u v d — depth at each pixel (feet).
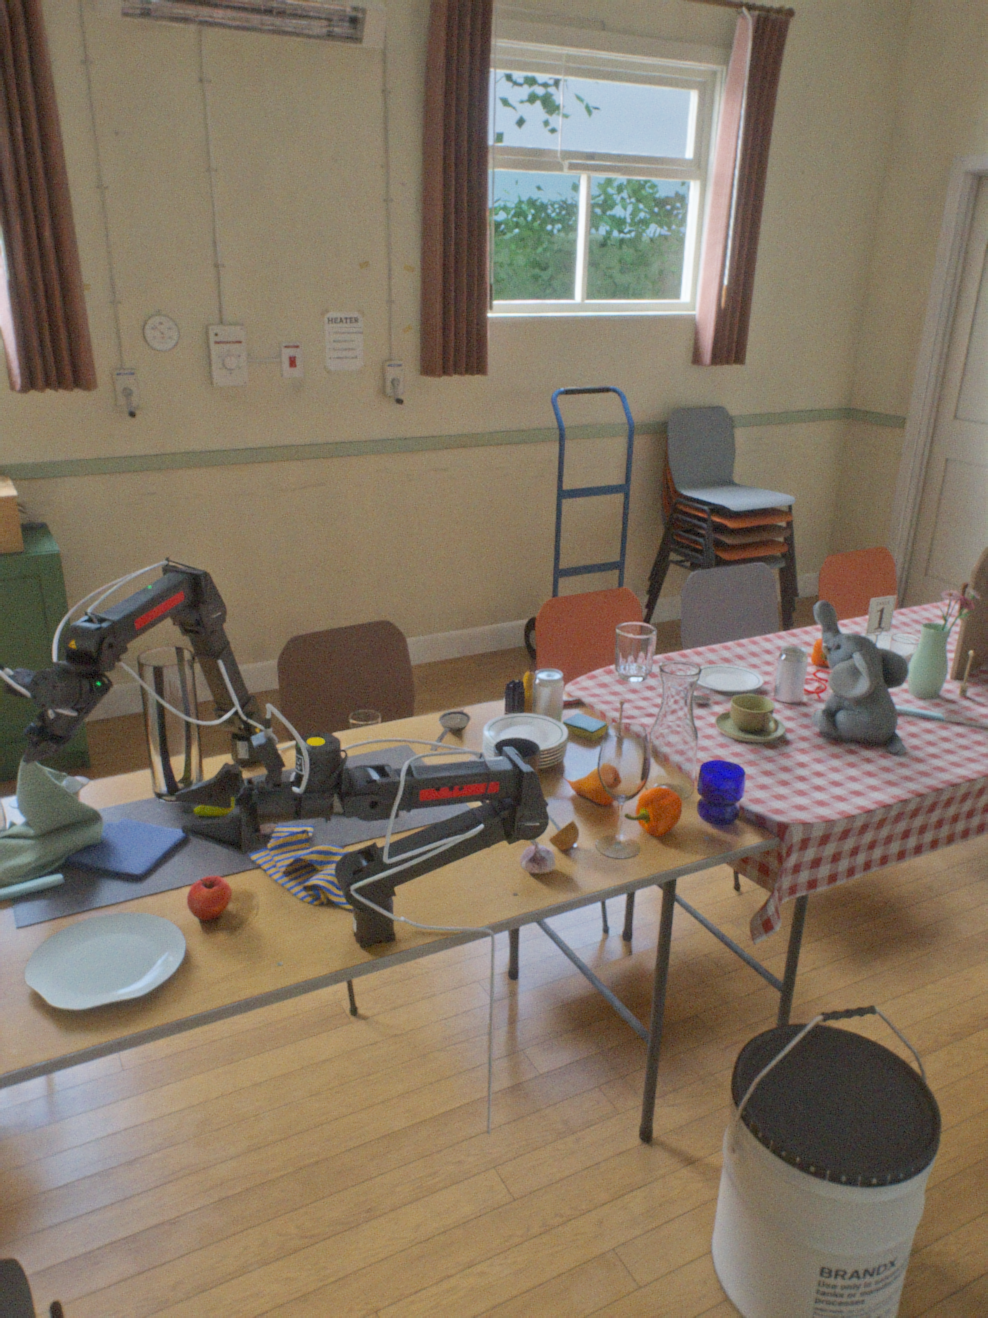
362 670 8.877
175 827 5.975
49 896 5.324
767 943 8.897
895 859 6.601
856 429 16.998
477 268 12.861
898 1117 5.447
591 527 15.439
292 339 12.428
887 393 16.334
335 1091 7.248
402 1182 6.554
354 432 13.192
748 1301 5.704
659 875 5.633
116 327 11.484
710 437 15.287
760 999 8.225
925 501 16.327
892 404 16.282
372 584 14.051
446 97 11.938
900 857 6.617
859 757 6.977
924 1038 7.854
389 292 12.786
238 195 11.608
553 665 9.663
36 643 10.868
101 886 5.414
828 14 14.352
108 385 11.647
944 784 6.537
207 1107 7.096
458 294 12.847
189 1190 6.475
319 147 11.836
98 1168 6.619
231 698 6.365
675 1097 7.253
